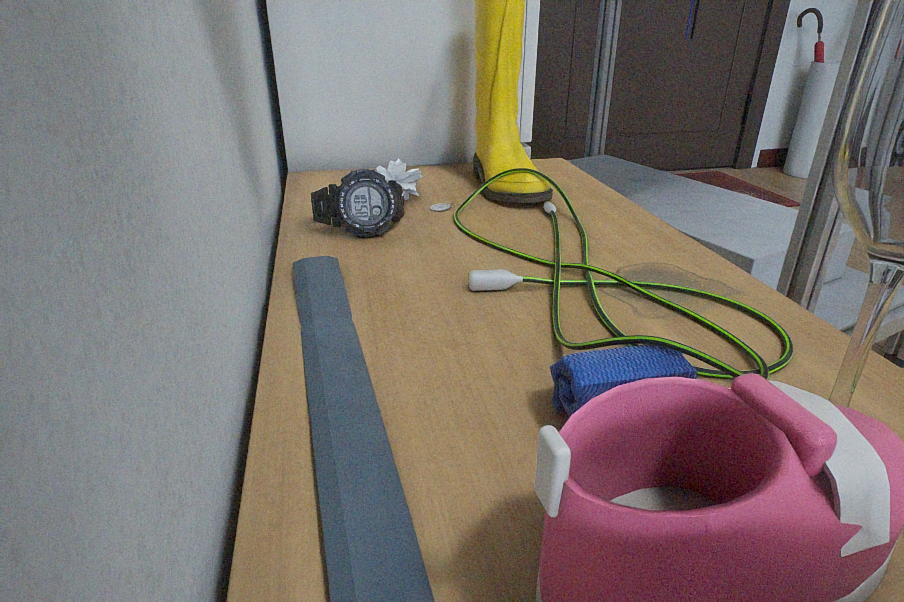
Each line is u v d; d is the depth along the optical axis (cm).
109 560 13.5
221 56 36.2
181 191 23.3
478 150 63.9
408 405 28.2
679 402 19.2
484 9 56.1
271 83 71.5
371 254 45.1
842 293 103.9
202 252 25.9
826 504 16.2
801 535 15.5
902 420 27.1
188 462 20.6
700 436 19.6
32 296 11.2
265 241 49.6
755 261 92.5
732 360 31.7
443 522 21.8
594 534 14.8
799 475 16.0
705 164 237.1
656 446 20.2
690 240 47.7
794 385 29.6
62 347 12.2
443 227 50.5
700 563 15.0
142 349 17.0
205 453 23.0
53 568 11.0
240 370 32.2
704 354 25.8
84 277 13.6
